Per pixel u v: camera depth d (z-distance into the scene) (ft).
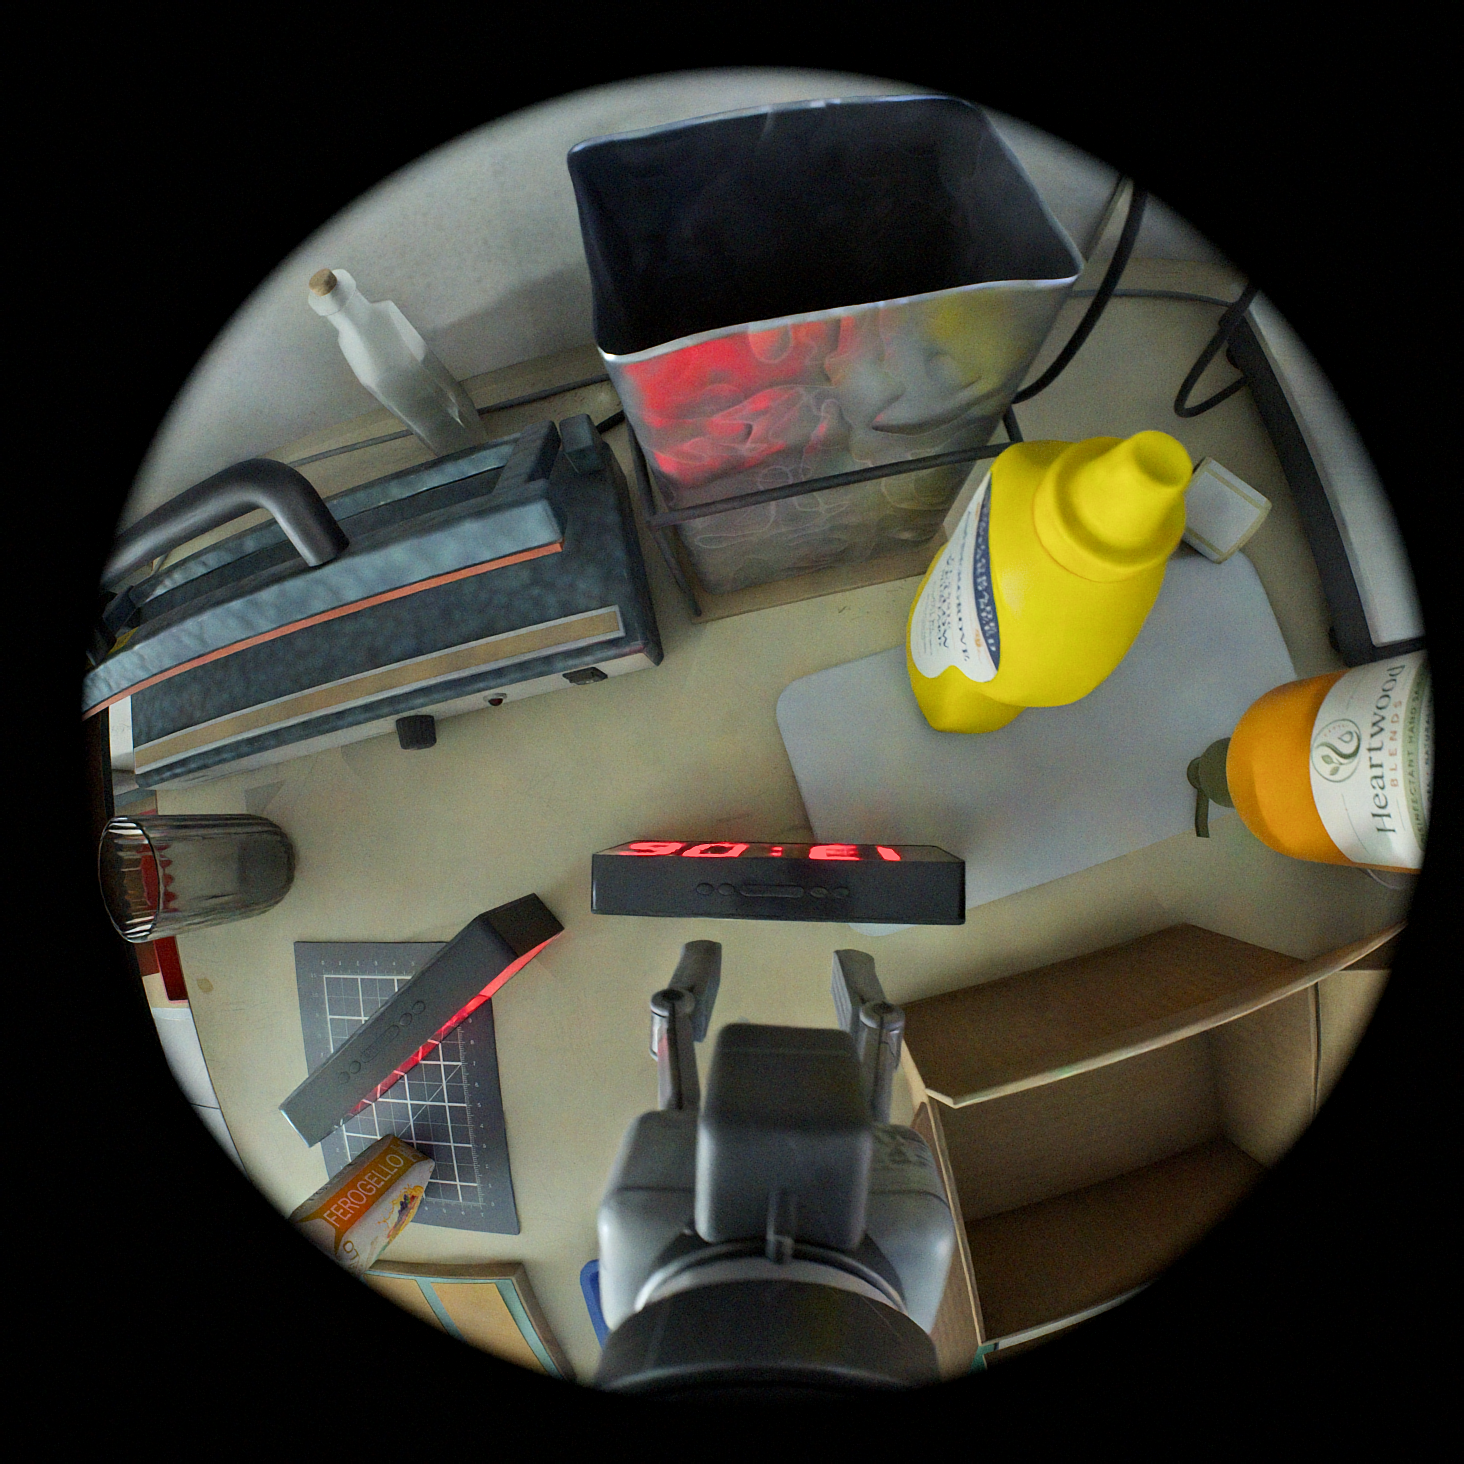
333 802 1.102
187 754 0.955
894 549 1.022
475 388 1.168
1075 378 1.098
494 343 1.108
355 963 1.059
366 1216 0.798
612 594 0.946
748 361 0.496
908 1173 0.282
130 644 0.678
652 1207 0.257
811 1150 0.227
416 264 0.875
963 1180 0.959
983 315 0.483
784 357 0.498
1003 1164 0.957
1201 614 1.027
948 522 1.084
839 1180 0.228
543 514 0.665
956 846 1.015
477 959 0.833
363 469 1.167
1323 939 0.971
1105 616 0.551
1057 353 1.105
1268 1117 0.782
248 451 1.175
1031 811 1.013
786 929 1.033
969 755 1.028
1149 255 1.119
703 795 1.063
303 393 1.074
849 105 0.487
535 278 0.980
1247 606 1.023
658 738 1.077
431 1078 1.031
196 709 0.976
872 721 1.043
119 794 3.923
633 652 0.948
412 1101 1.029
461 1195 1.007
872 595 1.079
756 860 0.824
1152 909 0.999
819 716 1.049
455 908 1.069
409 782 1.097
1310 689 0.661
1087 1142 0.952
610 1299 0.257
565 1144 1.018
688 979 0.542
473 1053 1.032
